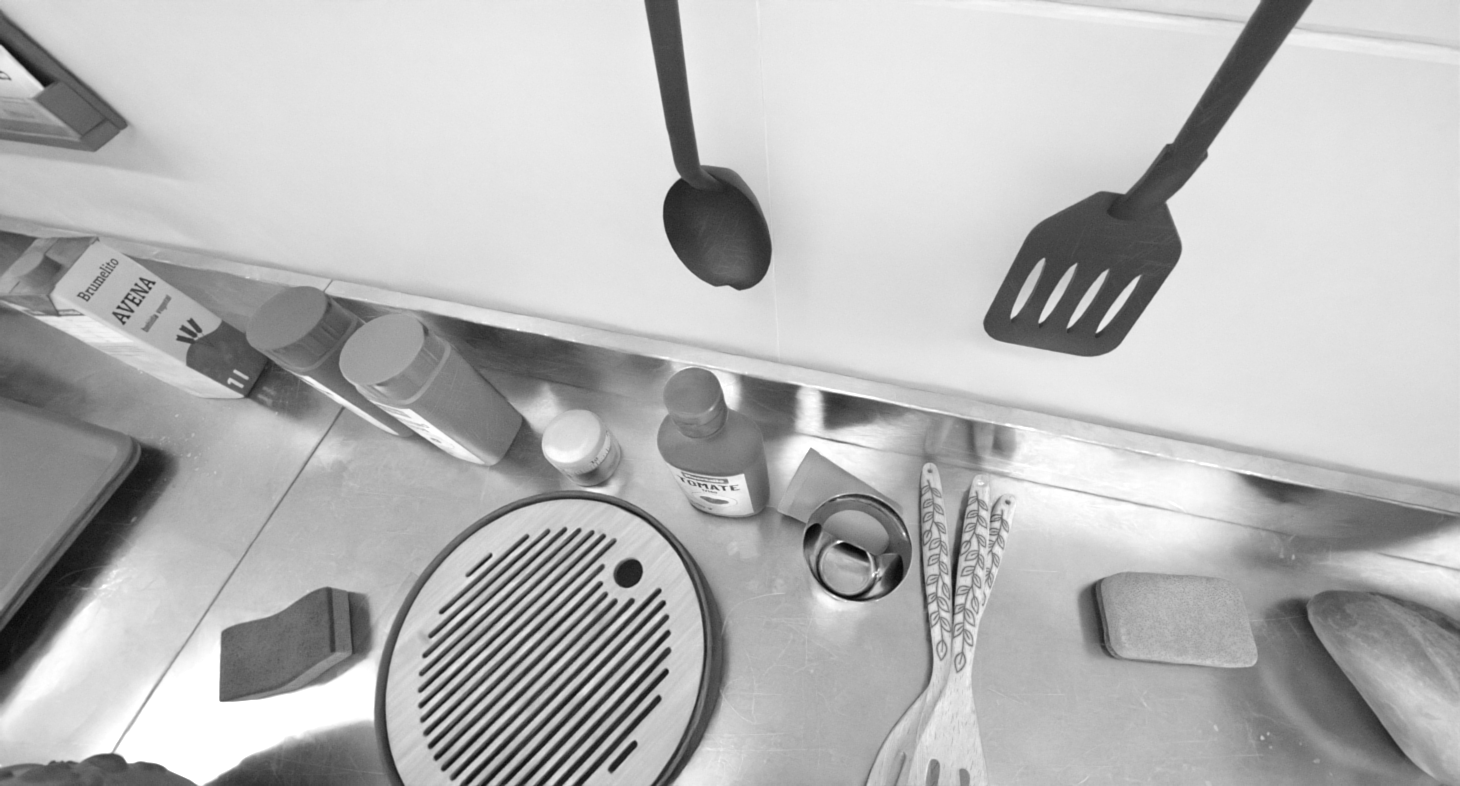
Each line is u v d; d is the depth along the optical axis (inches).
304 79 12.69
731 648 17.75
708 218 12.53
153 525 20.67
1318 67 7.57
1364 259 9.98
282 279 21.51
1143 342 13.57
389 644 16.06
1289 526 18.05
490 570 17.41
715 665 16.08
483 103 12.09
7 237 24.69
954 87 9.27
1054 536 19.04
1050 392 16.53
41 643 18.58
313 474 21.48
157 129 15.87
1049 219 9.54
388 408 17.17
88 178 19.65
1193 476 16.75
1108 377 15.17
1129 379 15.00
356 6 10.62
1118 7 7.63
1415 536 16.51
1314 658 16.70
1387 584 17.65
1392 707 14.35
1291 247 10.19
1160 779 15.41
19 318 26.62
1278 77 7.82
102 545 20.34
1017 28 8.21
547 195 14.34
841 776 15.87
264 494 21.14
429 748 14.77
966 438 18.34
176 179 18.16
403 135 13.61
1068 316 11.15
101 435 21.57
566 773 14.58
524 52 10.69
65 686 17.84
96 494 20.28
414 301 20.55
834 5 8.59
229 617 18.82
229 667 17.00
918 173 10.98
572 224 15.16
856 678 17.15
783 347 18.13
